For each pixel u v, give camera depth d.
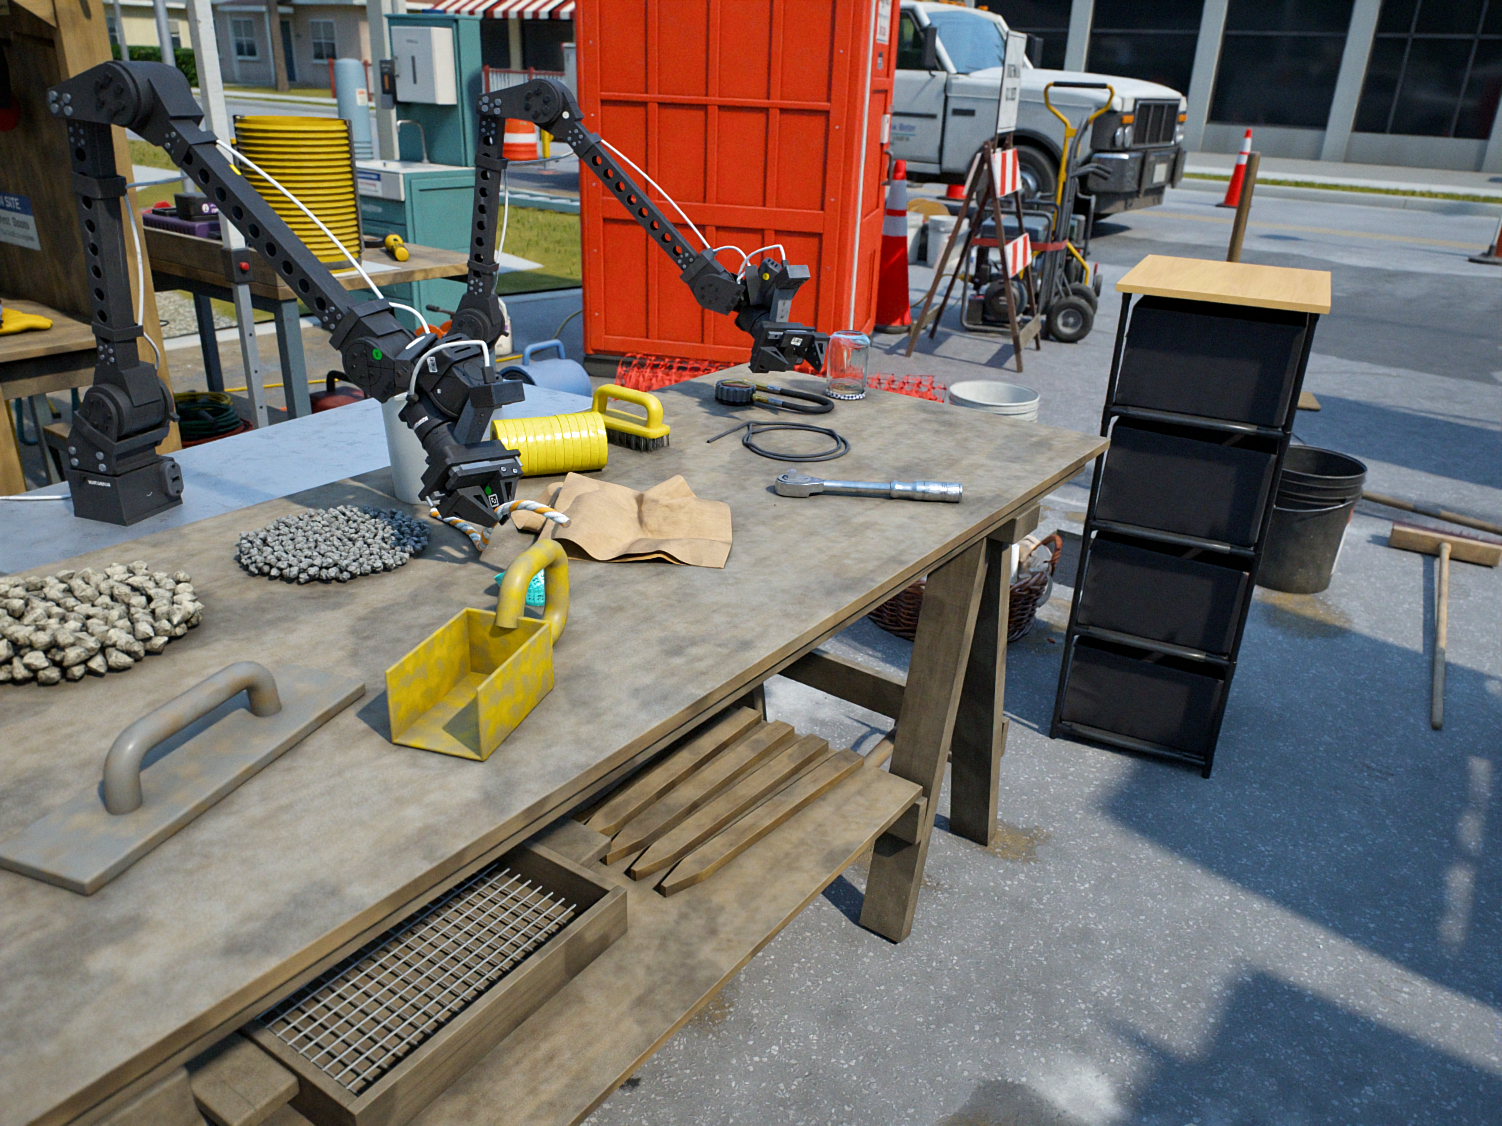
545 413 2.007
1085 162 10.238
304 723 0.954
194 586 1.220
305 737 0.958
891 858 1.864
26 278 2.699
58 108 1.250
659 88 4.653
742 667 1.102
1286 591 3.274
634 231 4.910
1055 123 9.942
